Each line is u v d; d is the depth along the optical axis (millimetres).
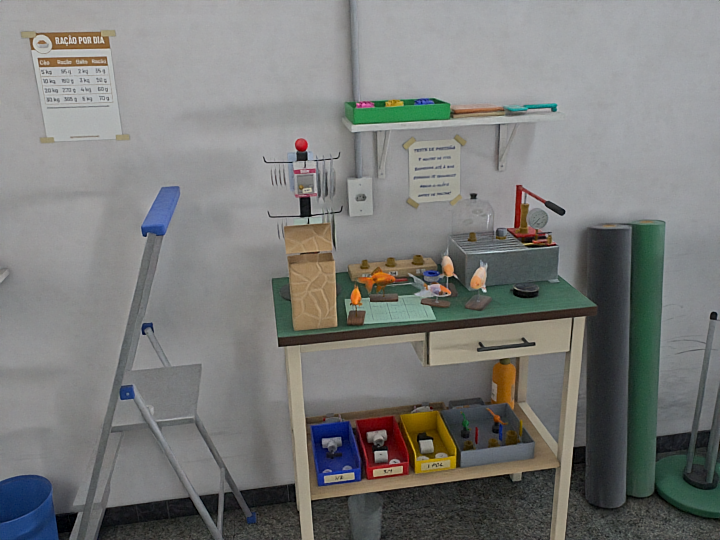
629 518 2376
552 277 2088
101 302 2143
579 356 1973
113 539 2358
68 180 2000
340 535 2341
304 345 1817
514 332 1912
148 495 2414
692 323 2543
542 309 1886
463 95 2105
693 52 2179
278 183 2105
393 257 2253
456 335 1885
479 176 2205
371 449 2196
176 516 2450
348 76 2028
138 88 1944
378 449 2162
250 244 2158
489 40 2060
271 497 2489
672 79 2198
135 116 1969
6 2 1816
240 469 2440
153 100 1962
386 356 2378
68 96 1920
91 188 2018
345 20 1972
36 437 2266
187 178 2054
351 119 1920
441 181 2188
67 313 2137
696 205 2373
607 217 2332
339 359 2352
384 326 1814
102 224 2060
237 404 2347
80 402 2249
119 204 2048
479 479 2602
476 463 2099
